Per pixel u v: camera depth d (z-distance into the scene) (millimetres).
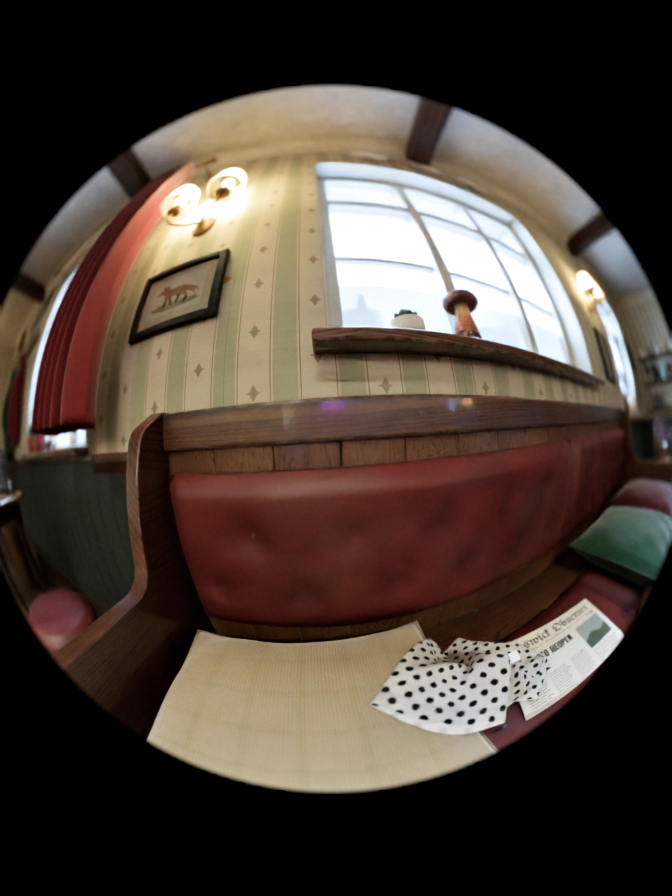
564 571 290
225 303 396
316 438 317
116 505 379
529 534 313
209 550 283
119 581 371
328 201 521
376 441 335
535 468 305
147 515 244
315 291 404
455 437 340
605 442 327
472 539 301
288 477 304
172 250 388
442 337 341
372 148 386
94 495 374
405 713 77
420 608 295
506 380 420
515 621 242
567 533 319
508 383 421
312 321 403
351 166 436
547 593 261
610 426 380
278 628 325
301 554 290
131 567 377
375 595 294
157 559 239
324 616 289
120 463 363
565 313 510
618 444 341
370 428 319
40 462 349
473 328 411
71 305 184
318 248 406
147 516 244
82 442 506
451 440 340
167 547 274
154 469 280
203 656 157
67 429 251
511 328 577
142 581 195
